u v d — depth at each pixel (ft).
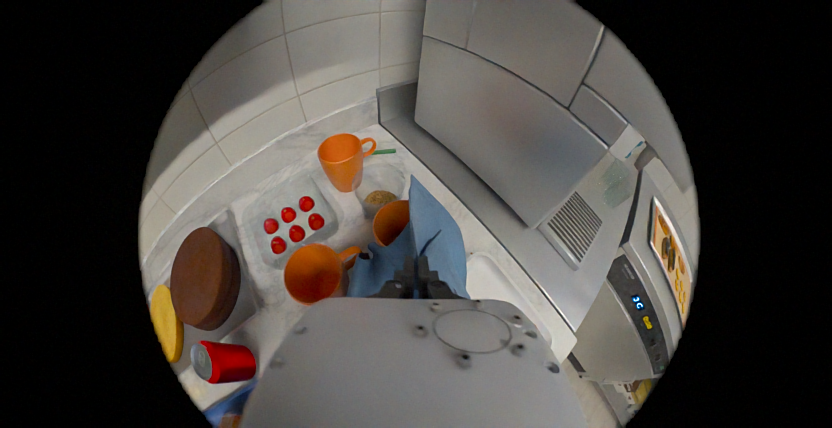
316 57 0.976
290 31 0.700
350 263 0.979
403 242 0.867
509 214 1.423
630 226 1.614
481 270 1.215
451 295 0.368
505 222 1.390
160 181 0.638
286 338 0.200
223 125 0.869
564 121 0.756
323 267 1.057
